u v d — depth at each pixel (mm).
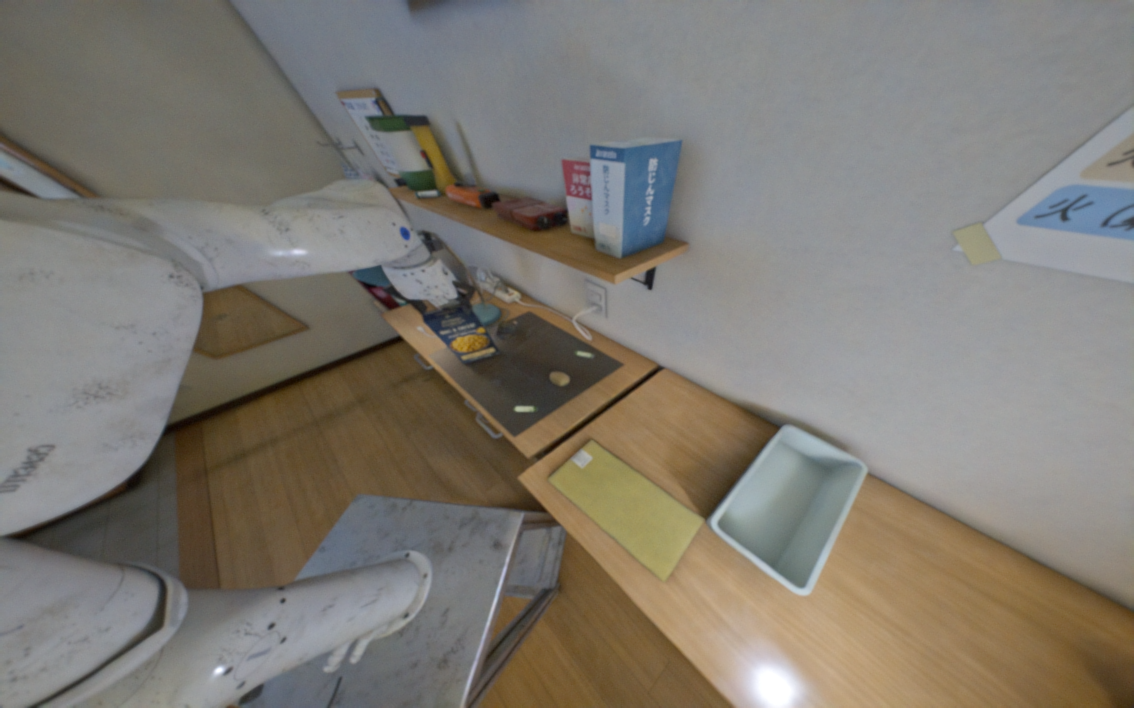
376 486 1307
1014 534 422
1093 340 241
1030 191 209
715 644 367
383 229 311
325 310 1646
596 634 936
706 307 502
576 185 390
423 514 521
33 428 117
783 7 223
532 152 511
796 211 313
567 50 350
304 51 813
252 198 1198
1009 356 283
